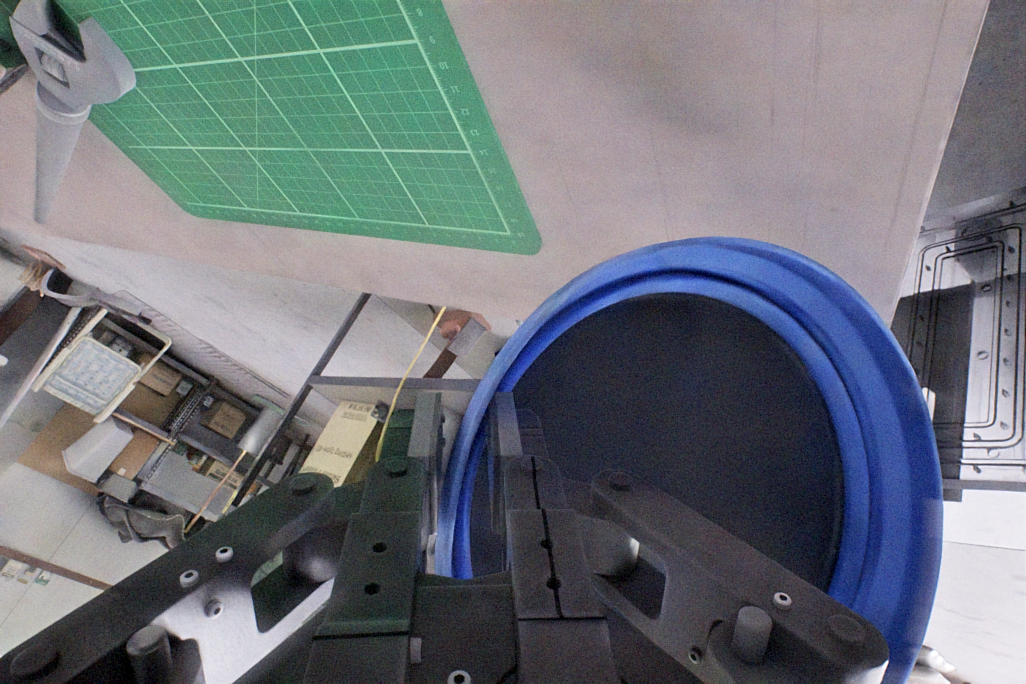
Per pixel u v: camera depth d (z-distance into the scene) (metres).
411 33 0.205
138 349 5.719
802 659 0.088
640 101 0.194
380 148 0.268
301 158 0.302
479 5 0.188
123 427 5.324
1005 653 3.112
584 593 0.087
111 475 5.289
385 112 0.246
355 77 0.235
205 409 6.151
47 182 0.401
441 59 0.209
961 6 0.136
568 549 0.096
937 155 0.168
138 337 5.860
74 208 0.536
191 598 0.091
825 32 0.152
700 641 0.104
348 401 1.846
